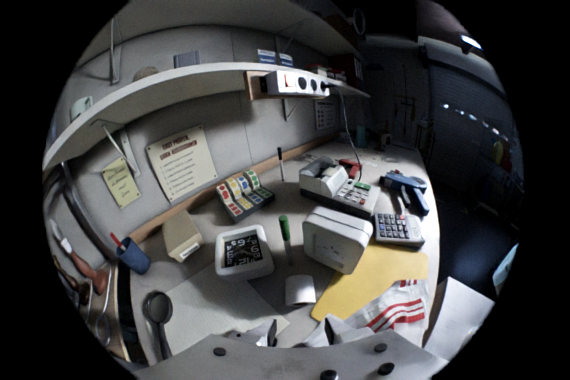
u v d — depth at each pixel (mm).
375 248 245
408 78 1376
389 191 406
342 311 154
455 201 1126
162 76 121
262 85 268
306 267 246
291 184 526
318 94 369
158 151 314
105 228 189
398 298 133
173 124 331
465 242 557
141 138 262
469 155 908
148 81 106
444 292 90
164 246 300
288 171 626
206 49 280
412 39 710
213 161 483
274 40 430
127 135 220
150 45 127
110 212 210
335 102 971
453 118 982
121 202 240
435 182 1687
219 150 487
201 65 160
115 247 220
